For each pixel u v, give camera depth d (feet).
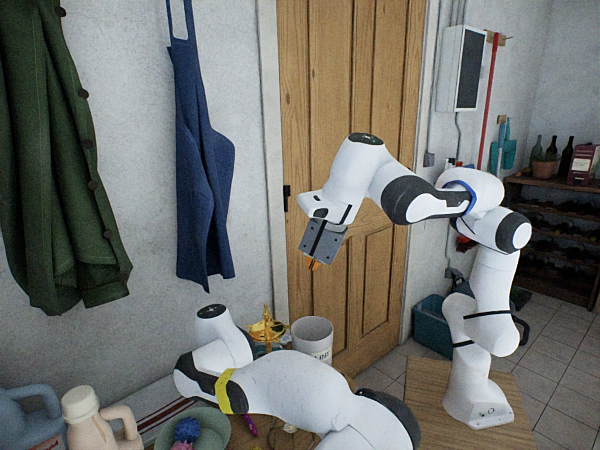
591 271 8.980
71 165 2.184
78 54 2.487
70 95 2.124
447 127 6.303
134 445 2.404
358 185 2.222
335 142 4.471
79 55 2.492
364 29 4.337
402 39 4.897
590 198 8.645
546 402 5.626
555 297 8.666
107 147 2.743
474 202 2.527
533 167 8.544
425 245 6.793
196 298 3.604
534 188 9.506
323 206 2.248
